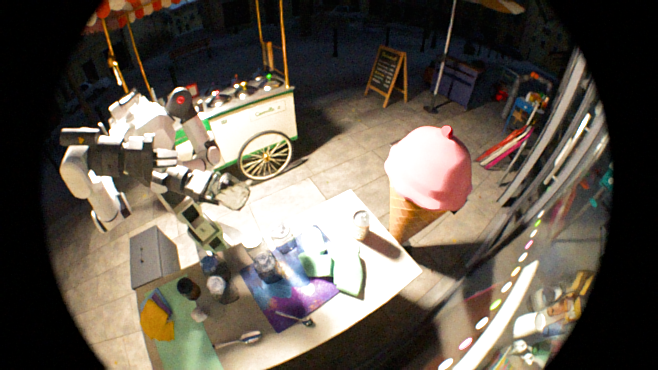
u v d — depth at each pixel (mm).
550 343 354
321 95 3651
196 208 980
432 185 835
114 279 1314
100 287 1203
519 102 2506
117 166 286
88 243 1512
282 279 703
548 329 401
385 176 2291
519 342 396
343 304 646
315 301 651
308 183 2228
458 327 775
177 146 1474
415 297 1416
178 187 558
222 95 1608
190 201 954
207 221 1085
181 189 569
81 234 1573
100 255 1451
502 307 556
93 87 7002
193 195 557
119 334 956
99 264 1374
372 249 785
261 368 482
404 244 1733
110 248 1541
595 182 2198
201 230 1067
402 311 1350
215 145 830
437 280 1493
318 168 2375
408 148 918
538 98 2943
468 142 2785
